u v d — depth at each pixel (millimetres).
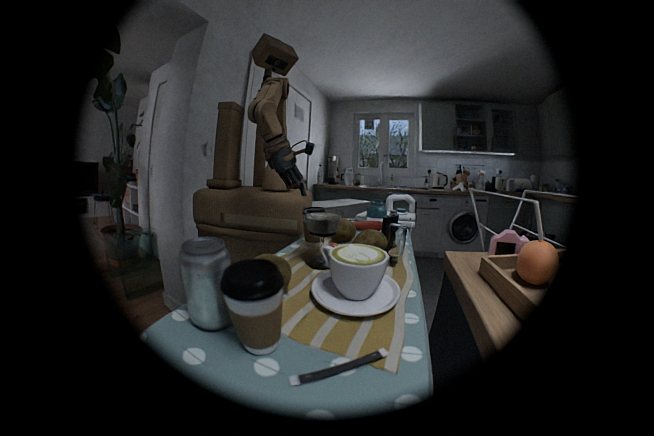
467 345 187
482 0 907
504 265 276
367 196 2635
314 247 532
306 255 480
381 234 479
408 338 198
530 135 2327
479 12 1025
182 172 997
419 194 2400
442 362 247
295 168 534
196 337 170
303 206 643
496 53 1431
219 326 188
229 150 710
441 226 2281
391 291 302
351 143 3319
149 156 1801
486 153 2505
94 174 2417
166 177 1061
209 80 1125
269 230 640
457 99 2745
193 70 1022
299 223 637
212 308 186
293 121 2234
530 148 2325
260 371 144
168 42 1450
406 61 1938
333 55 1963
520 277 236
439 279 1777
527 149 2345
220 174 702
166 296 1062
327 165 3386
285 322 231
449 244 2264
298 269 400
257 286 158
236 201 643
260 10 1275
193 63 1030
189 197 1040
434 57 1768
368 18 1355
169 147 1060
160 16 868
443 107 2580
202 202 641
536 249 207
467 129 2695
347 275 270
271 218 638
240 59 1366
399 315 247
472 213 2153
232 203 642
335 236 578
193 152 1064
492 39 1263
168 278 1066
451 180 2768
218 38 1132
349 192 2709
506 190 2181
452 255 392
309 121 2640
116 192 1142
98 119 2628
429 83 2378
